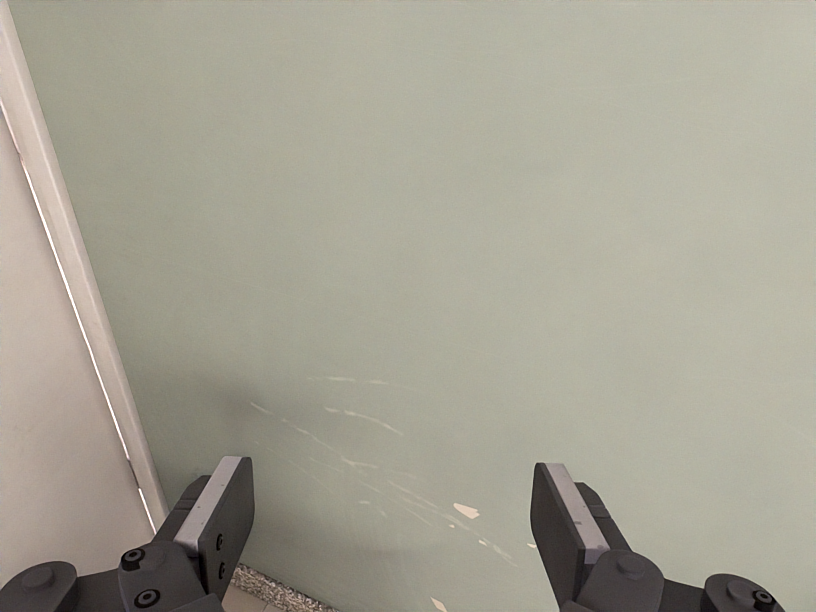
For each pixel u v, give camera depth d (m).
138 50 0.536
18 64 0.596
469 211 0.486
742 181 0.389
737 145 0.379
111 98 0.582
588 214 0.445
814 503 0.504
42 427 0.812
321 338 0.650
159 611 0.095
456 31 0.412
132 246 0.700
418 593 0.877
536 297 0.505
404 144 0.477
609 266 0.461
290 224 0.576
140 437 0.954
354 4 0.431
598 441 0.566
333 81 0.472
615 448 0.562
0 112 0.651
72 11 0.542
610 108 0.398
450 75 0.430
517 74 0.410
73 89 0.597
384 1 0.421
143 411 0.920
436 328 0.572
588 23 0.375
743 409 0.482
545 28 0.387
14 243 0.704
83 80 0.584
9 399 0.745
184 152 0.581
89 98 0.594
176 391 0.844
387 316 0.590
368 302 0.590
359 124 0.484
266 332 0.684
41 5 0.553
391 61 0.443
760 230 0.401
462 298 0.539
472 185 0.472
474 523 0.722
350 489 0.796
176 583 0.101
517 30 0.395
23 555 0.826
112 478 0.998
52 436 0.835
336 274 0.587
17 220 0.702
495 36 0.403
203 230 0.633
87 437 0.911
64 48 0.571
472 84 0.427
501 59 0.409
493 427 0.615
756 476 0.513
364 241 0.549
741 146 0.378
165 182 0.616
